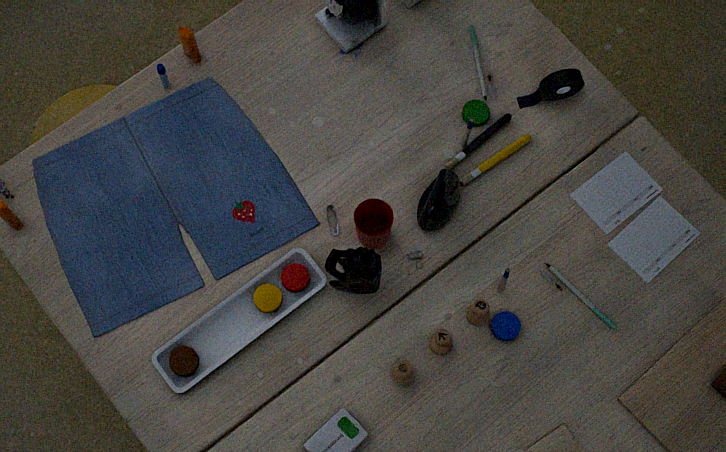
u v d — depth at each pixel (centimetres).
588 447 202.2
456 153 222.0
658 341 208.7
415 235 216.3
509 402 205.1
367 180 220.3
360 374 207.1
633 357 207.7
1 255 279.0
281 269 213.6
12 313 273.9
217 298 212.4
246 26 232.2
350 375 207.1
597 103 225.5
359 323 210.4
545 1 302.2
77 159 222.1
